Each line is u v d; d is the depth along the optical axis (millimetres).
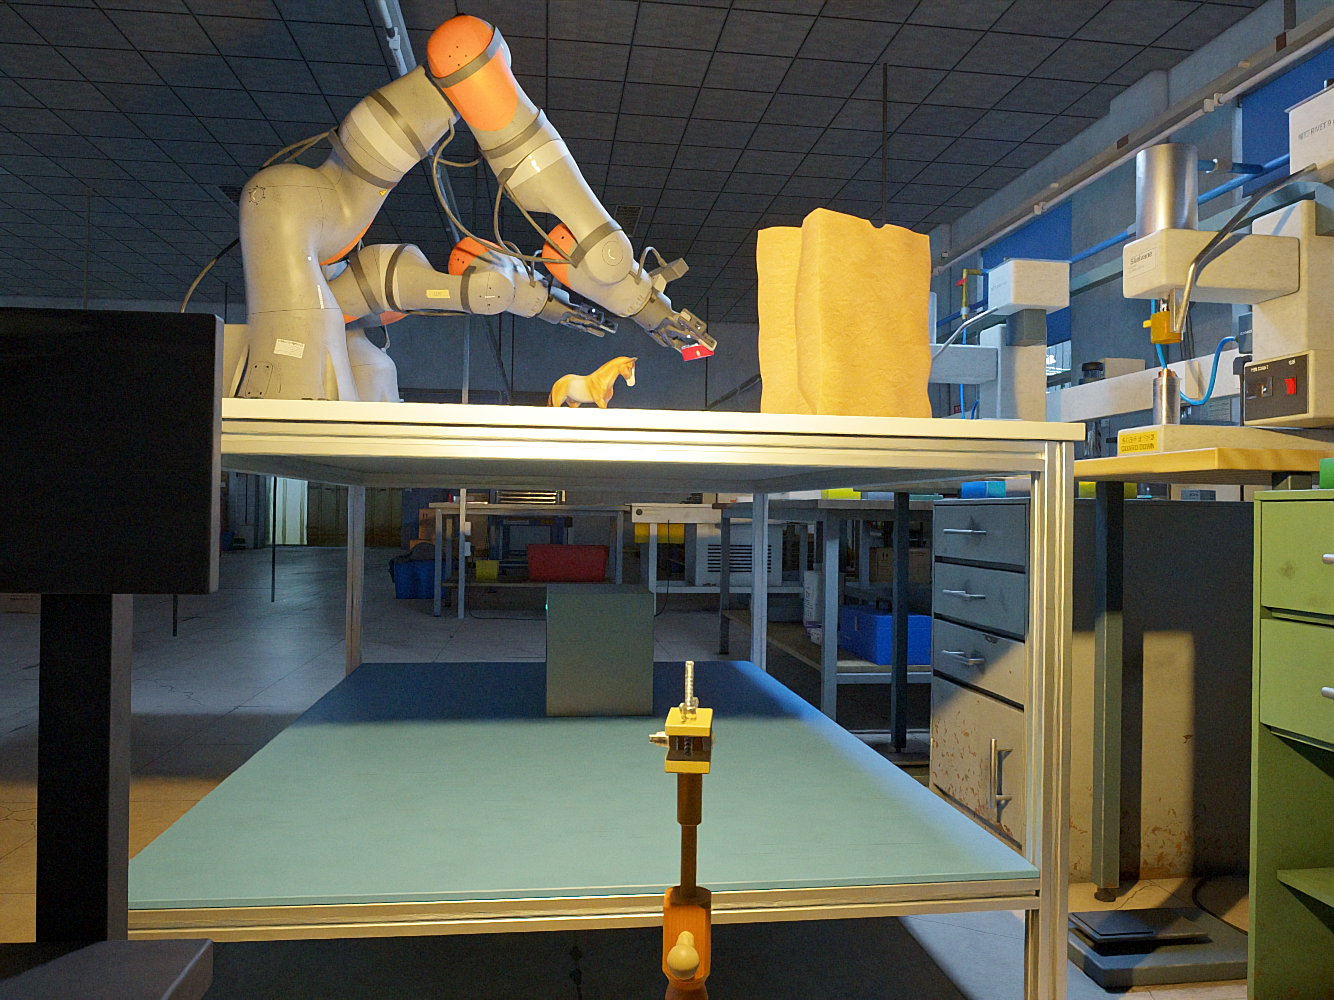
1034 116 7920
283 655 4496
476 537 14024
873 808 1528
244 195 1650
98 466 531
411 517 15959
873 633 3115
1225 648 1873
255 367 1640
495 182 9755
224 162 9256
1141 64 6960
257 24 6579
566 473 2682
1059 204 8715
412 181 9753
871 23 6465
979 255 10214
